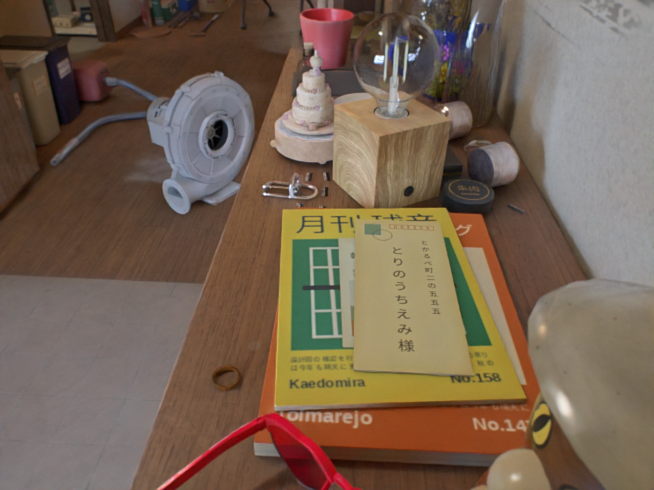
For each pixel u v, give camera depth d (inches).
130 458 54.49
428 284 19.20
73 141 110.17
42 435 56.43
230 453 14.68
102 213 91.36
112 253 82.30
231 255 21.95
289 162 28.77
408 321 17.63
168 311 72.12
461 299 18.73
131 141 114.45
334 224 22.40
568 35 25.17
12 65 101.00
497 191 26.71
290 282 19.28
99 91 128.77
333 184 26.93
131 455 54.77
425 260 20.35
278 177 27.40
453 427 14.76
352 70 41.29
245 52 168.23
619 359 6.35
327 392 15.34
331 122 28.03
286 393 15.28
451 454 14.23
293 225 22.27
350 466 14.44
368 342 16.83
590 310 7.26
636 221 18.63
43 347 66.42
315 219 22.68
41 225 88.03
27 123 104.31
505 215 24.91
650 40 18.26
